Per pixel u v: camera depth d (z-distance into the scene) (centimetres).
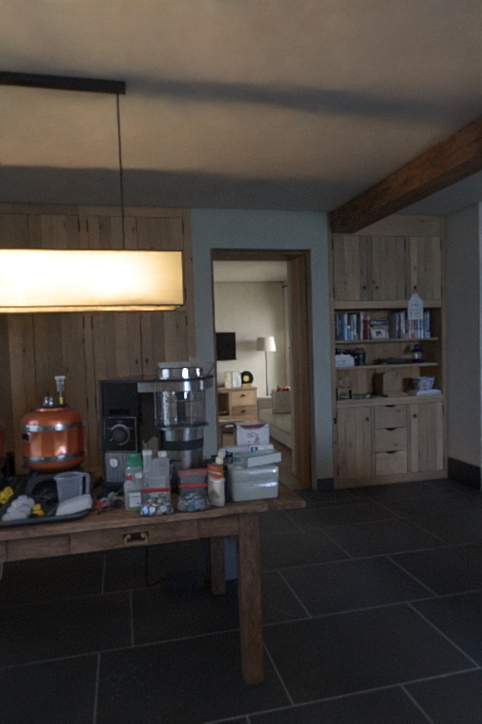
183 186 396.9
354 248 496.9
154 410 254.4
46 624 272.2
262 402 835.6
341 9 190.9
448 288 518.5
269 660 235.2
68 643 253.9
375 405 509.0
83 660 239.7
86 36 202.4
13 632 265.4
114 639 256.1
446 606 277.4
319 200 448.7
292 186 405.9
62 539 198.9
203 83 241.6
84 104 258.6
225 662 234.7
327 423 497.9
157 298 231.3
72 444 240.9
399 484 512.5
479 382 479.5
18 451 434.0
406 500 461.2
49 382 437.4
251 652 218.0
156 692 215.9
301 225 483.5
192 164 349.3
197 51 215.2
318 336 492.0
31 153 320.7
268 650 242.8
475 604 278.5
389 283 507.0
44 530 193.7
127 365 451.9
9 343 428.9
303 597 292.1
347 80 243.1
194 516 206.8
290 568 330.1
